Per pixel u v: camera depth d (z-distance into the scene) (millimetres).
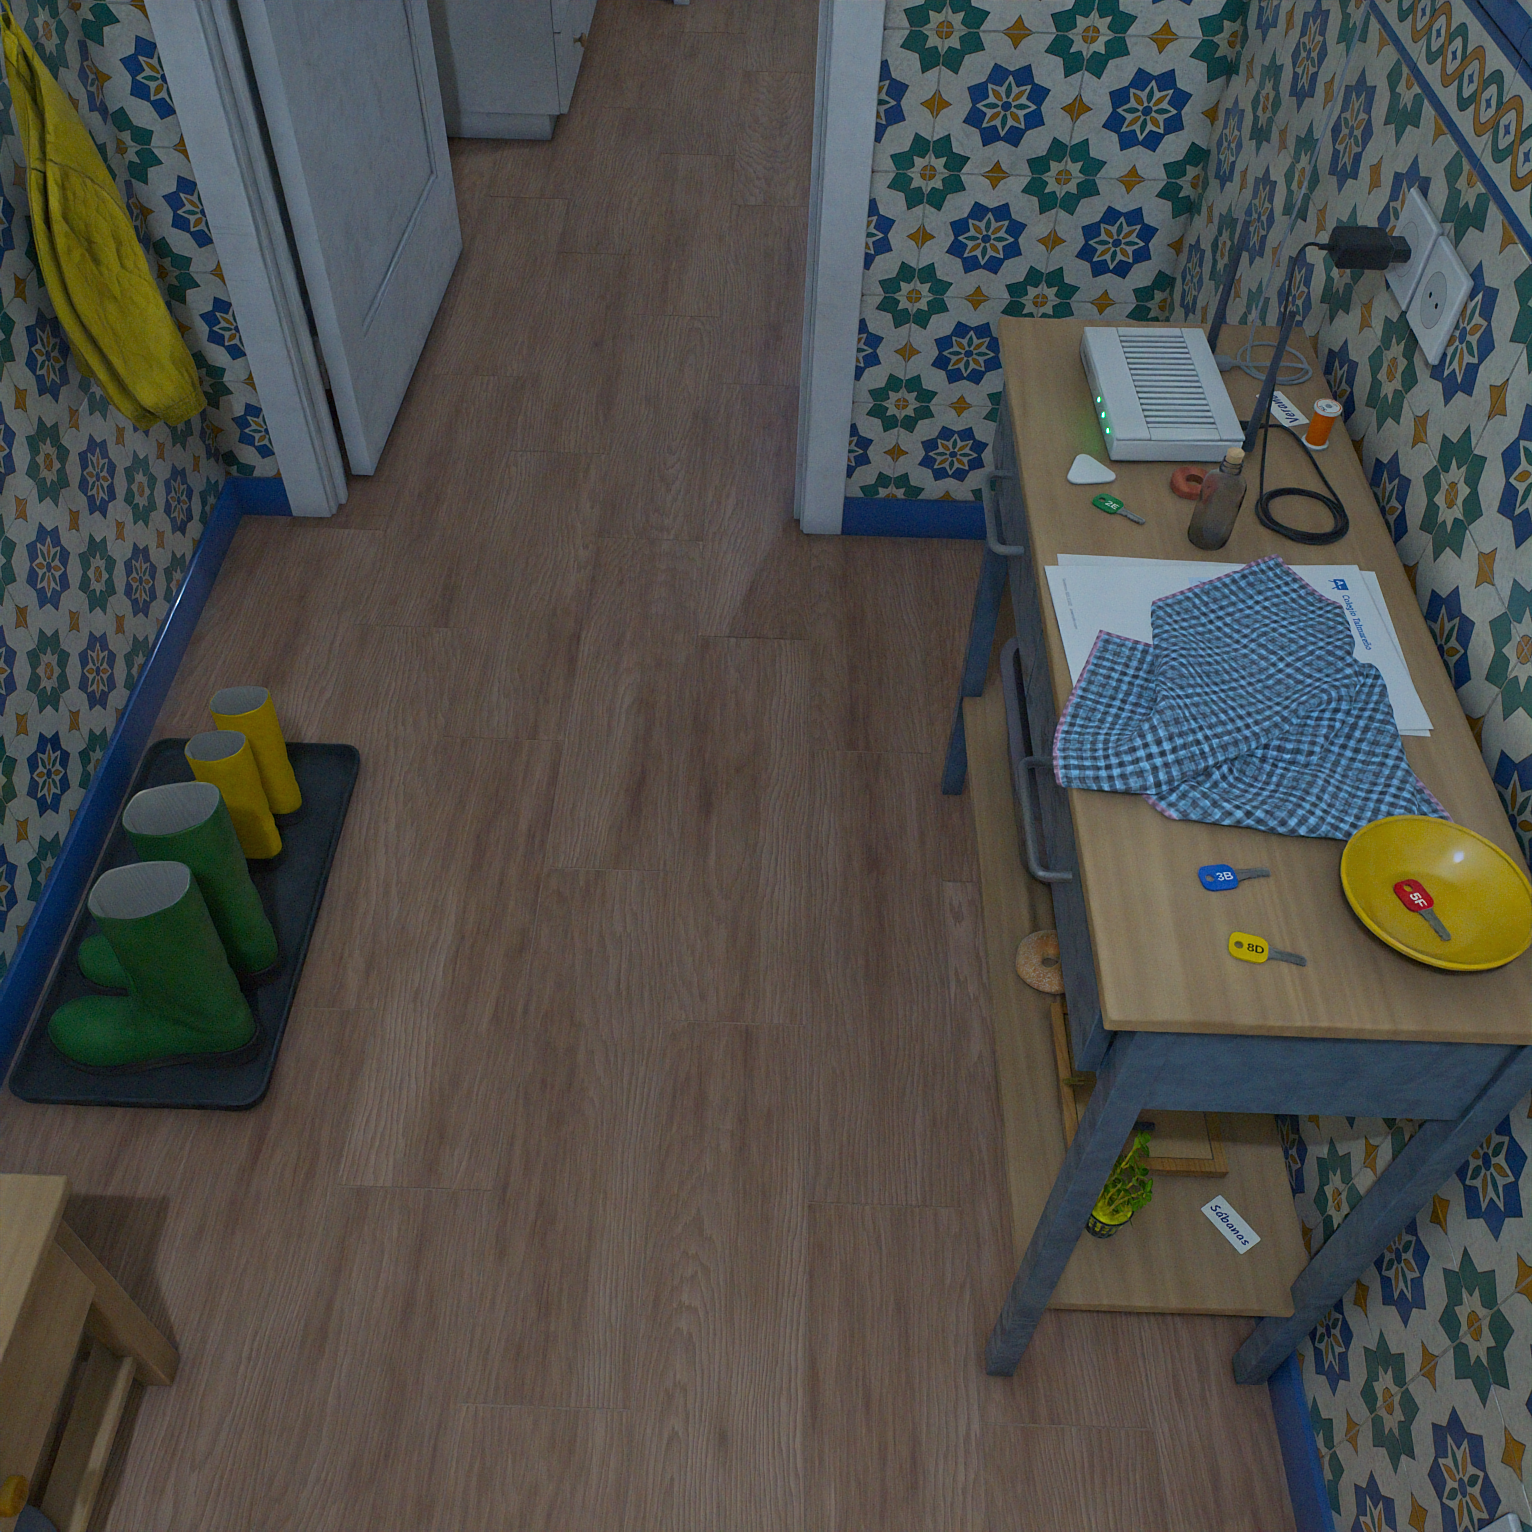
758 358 2951
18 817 1855
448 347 2956
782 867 2075
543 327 3013
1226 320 1913
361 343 2540
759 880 2059
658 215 3340
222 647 2354
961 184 2081
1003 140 2030
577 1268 1676
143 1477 1517
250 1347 1609
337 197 2401
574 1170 1757
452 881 2046
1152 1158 1528
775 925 2007
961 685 2003
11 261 1791
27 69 1679
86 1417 1462
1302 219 1648
